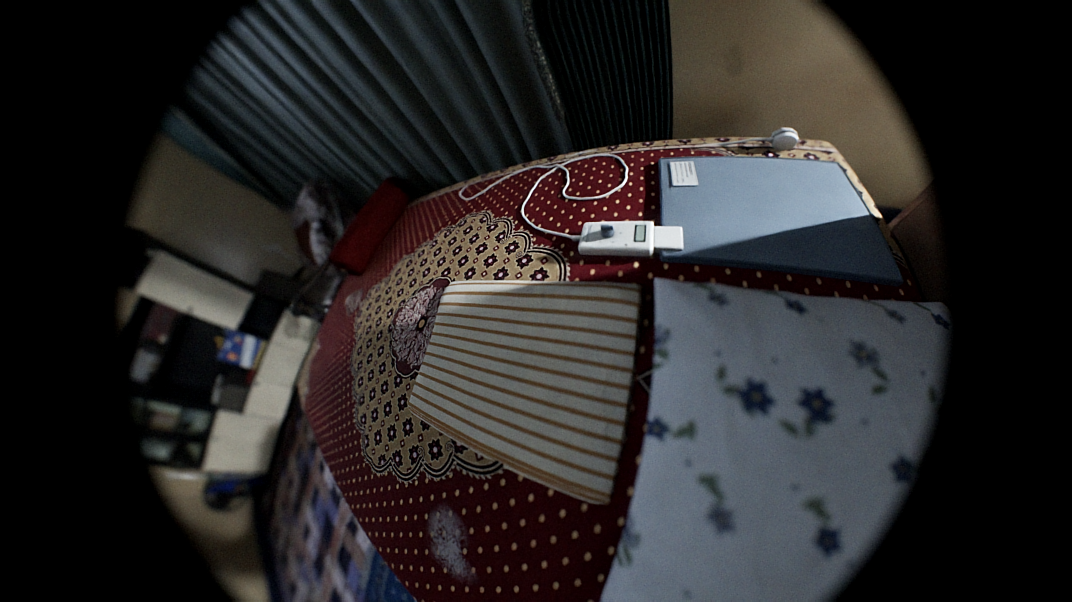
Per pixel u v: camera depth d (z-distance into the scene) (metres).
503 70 0.448
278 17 0.252
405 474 0.335
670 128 0.460
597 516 0.208
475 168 0.809
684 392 0.164
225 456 1.003
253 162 1.014
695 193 0.332
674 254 0.304
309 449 1.195
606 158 0.496
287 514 1.010
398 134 0.730
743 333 0.154
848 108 0.226
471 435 0.320
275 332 1.486
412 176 0.958
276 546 0.911
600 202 0.432
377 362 0.520
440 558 0.240
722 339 0.162
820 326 0.121
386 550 0.273
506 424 0.306
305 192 0.950
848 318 0.112
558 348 0.327
